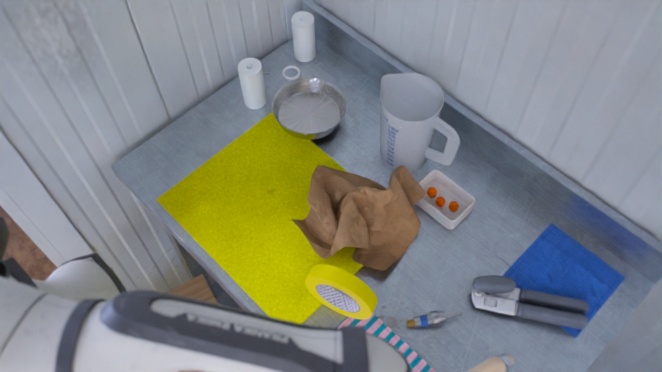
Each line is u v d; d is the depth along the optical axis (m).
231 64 1.327
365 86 1.304
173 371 0.459
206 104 1.289
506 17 0.968
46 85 1.013
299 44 1.303
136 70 1.136
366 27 1.266
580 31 0.879
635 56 0.840
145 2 1.056
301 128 1.229
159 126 1.278
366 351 0.466
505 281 0.999
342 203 1.095
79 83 1.060
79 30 0.996
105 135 1.181
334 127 1.210
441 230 1.116
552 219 1.122
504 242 1.100
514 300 1.021
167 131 1.254
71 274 0.842
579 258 1.078
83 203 1.257
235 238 1.115
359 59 1.304
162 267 1.636
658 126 0.882
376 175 1.183
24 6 0.903
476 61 1.080
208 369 0.456
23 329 0.450
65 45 0.992
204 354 0.452
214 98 1.298
